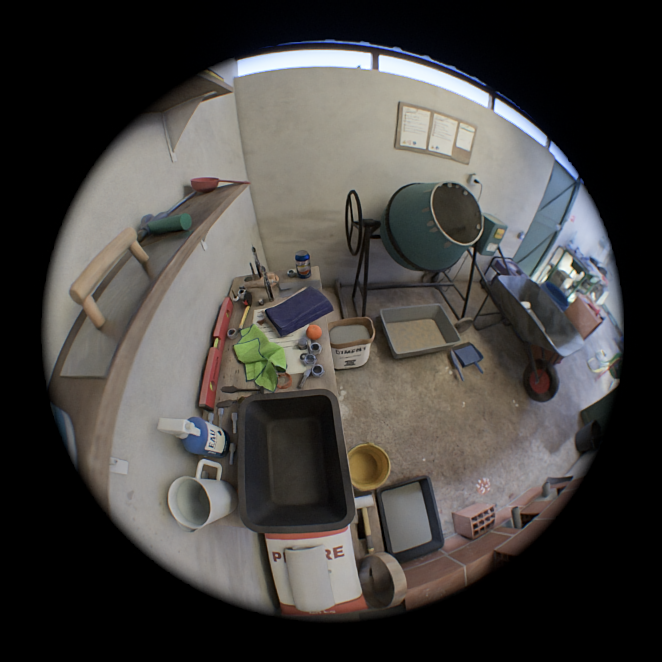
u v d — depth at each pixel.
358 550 0.658
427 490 0.862
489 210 1.424
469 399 1.294
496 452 1.020
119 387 0.120
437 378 1.417
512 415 1.169
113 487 0.149
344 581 0.420
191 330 0.536
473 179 1.161
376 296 1.967
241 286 0.814
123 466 0.193
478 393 1.317
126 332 0.141
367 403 1.321
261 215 1.353
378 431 1.199
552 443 0.943
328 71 0.579
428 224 0.922
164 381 0.384
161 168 0.320
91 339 0.133
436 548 0.616
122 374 0.127
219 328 0.639
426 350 1.460
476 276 2.140
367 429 1.210
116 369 0.121
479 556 0.398
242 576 0.343
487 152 0.974
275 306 0.723
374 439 1.168
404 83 0.635
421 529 0.754
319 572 0.428
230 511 0.327
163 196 0.361
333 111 0.820
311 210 1.390
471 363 1.450
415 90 0.670
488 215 1.136
